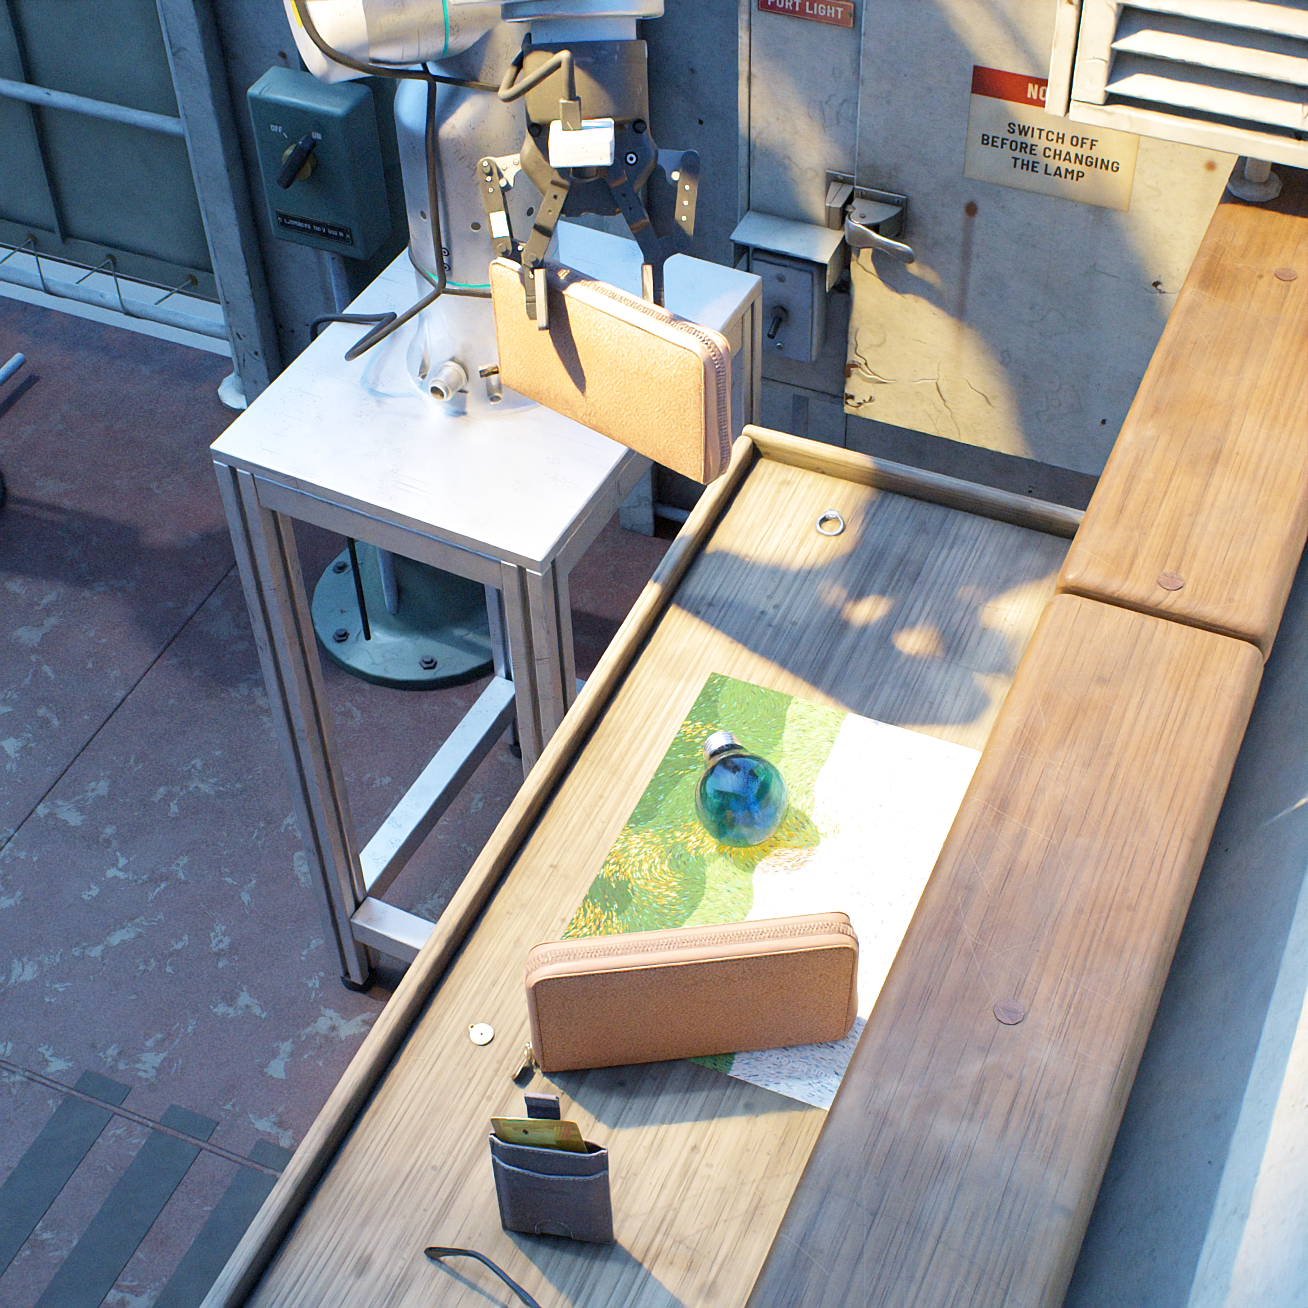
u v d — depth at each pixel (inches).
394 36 60.06
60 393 120.59
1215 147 51.96
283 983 91.53
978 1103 35.64
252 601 74.46
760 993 46.61
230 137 106.36
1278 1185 36.78
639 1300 44.32
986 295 75.98
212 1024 90.13
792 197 77.34
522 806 52.96
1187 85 51.56
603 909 51.49
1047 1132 35.22
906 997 37.18
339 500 68.11
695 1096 47.76
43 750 101.40
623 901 51.65
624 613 106.95
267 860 96.33
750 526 61.05
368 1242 45.42
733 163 95.52
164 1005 90.88
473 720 94.65
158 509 113.39
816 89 73.76
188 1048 89.31
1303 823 45.46
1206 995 44.44
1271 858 45.82
